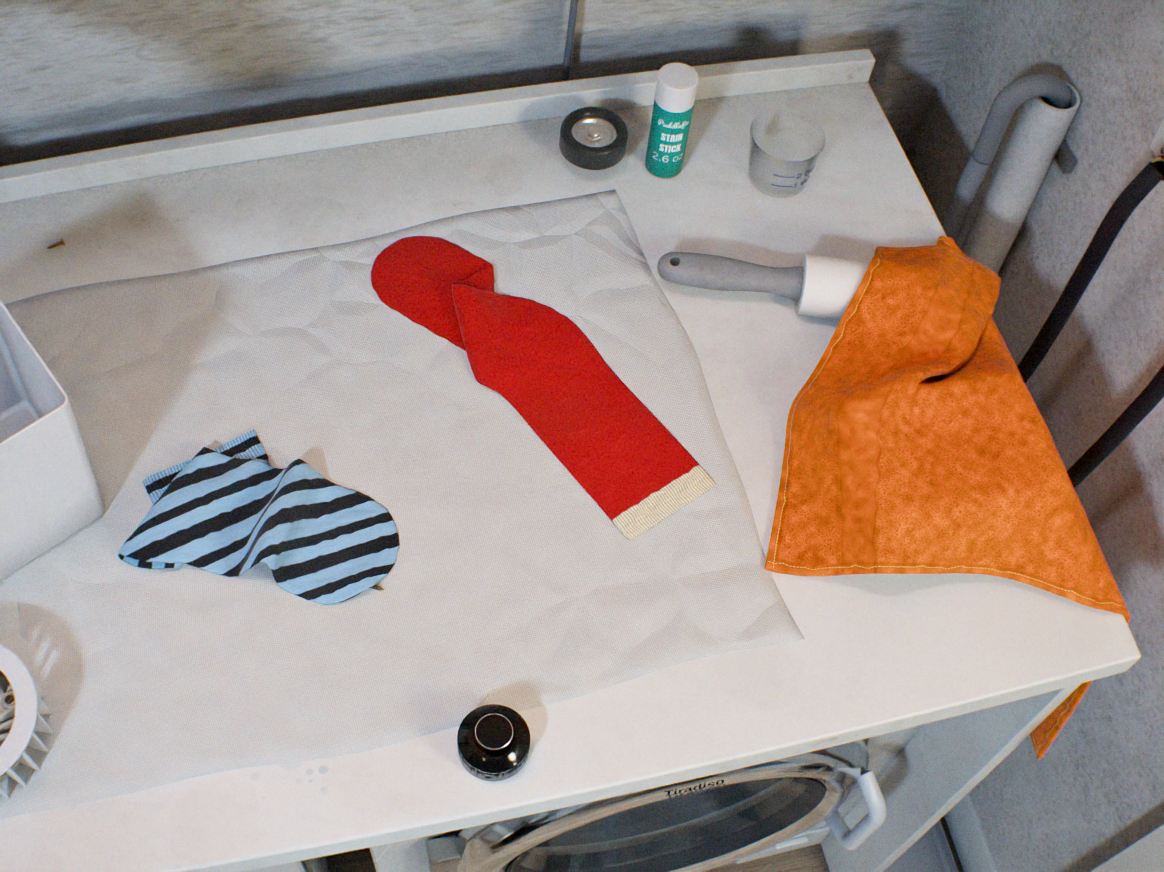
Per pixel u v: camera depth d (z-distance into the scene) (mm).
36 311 1113
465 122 1240
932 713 988
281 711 950
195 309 1124
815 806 1448
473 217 1193
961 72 1485
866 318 1122
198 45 1246
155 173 1195
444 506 1044
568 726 960
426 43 1318
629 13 1348
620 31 1367
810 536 1036
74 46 1206
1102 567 1032
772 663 995
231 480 1029
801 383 1125
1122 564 1343
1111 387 1310
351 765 935
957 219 1377
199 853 894
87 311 1116
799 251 1199
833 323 1160
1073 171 1304
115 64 1238
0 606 975
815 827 1736
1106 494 1353
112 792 909
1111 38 1191
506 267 1167
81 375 1084
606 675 981
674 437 1087
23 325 1105
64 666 955
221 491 1022
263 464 1043
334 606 995
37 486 927
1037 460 1022
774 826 1508
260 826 907
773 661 996
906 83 1535
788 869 1830
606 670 983
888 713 980
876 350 1120
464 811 923
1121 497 1325
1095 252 1124
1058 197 1341
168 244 1160
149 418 1067
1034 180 1320
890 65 1502
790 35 1426
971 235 1426
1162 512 1257
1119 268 1258
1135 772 1373
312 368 1101
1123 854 1325
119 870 883
